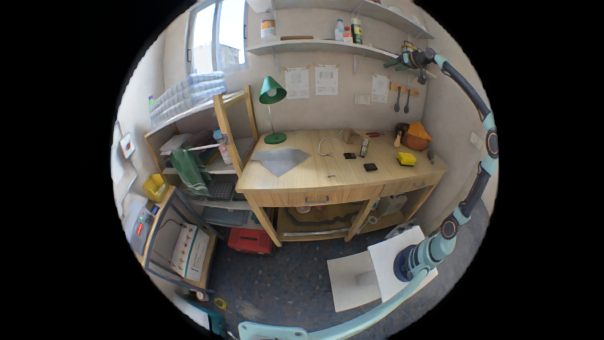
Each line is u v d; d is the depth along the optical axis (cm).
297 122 89.7
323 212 116.9
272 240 97.8
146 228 22.5
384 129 93.8
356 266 81.5
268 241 91.2
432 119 71.3
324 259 91.9
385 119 88.4
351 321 5.5
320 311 51.2
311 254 96.6
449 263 40.3
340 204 122.9
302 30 50.4
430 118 73.5
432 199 75.0
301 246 103.3
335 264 86.0
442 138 63.1
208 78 46.9
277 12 39.6
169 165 64.7
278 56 61.2
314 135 85.6
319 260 91.4
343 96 78.9
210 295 47.3
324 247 101.5
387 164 58.4
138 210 21.0
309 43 44.1
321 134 86.6
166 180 66.9
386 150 69.0
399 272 27.1
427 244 22.5
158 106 35.5
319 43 43.8
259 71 66.1
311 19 44.9
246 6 33.8
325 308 53.3
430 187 67.3
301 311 51.9
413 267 22.7
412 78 64.3
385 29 42.9
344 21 44.6
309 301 60.0
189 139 59.6
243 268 81.2
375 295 54.0
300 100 80.3
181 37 28.6
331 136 83.9
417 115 83.8
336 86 74.7
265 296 61.8
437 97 58.0
